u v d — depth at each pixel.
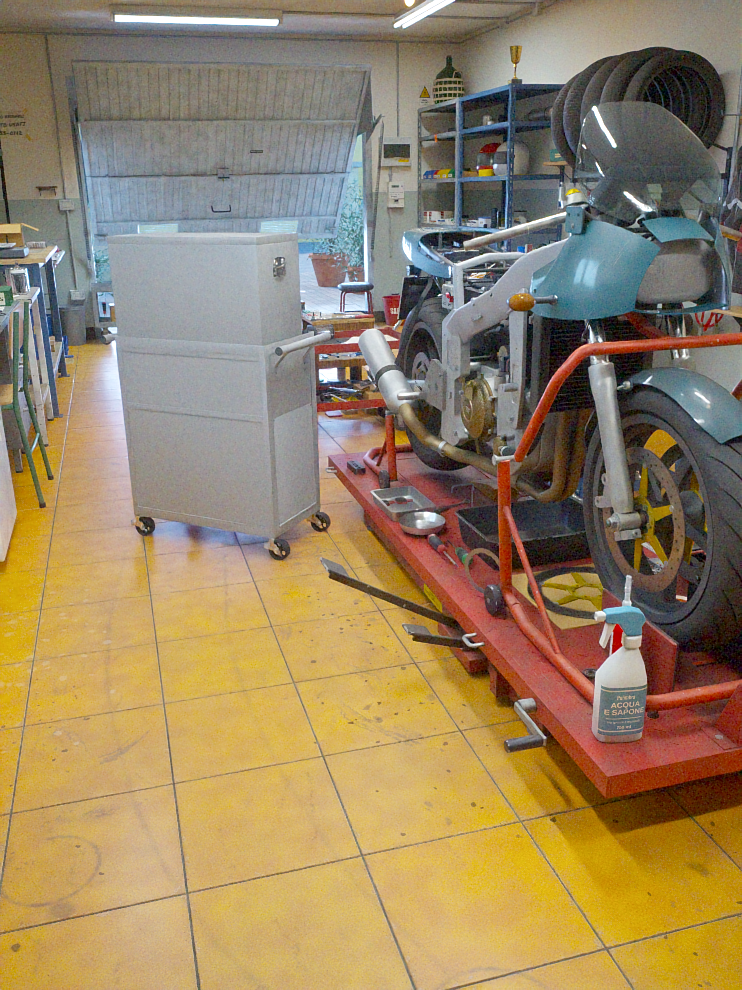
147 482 3.282
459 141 7.188
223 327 2.929
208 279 2.898
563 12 6.266
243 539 3.314
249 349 2.904
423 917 1.579
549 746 2.054
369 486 3.242
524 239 7.225
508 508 2.116
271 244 2.859
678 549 1.826
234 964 1.491
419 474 3.368
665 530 1.943
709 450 1.718
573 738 1.745
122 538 3.348
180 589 2.907
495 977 1.460
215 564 3.096
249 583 2.941
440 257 2.827
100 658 2.485
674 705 1.738
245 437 3.023
